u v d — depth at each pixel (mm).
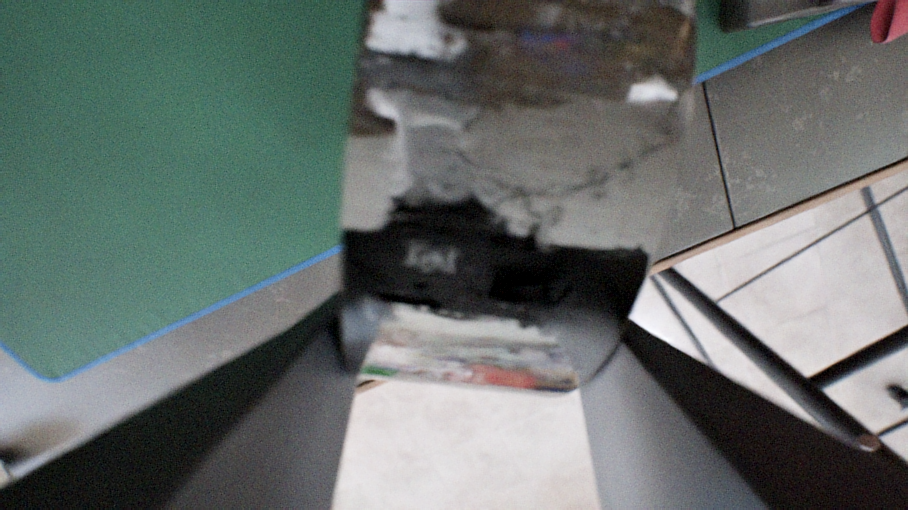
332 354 79
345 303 65
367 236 59
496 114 55
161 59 159
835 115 180
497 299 64
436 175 56
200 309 203
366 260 60
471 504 1539
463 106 55
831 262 1186
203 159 175
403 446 1411
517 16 56
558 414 1378
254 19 155
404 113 54
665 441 57
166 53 159
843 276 1206
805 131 182
